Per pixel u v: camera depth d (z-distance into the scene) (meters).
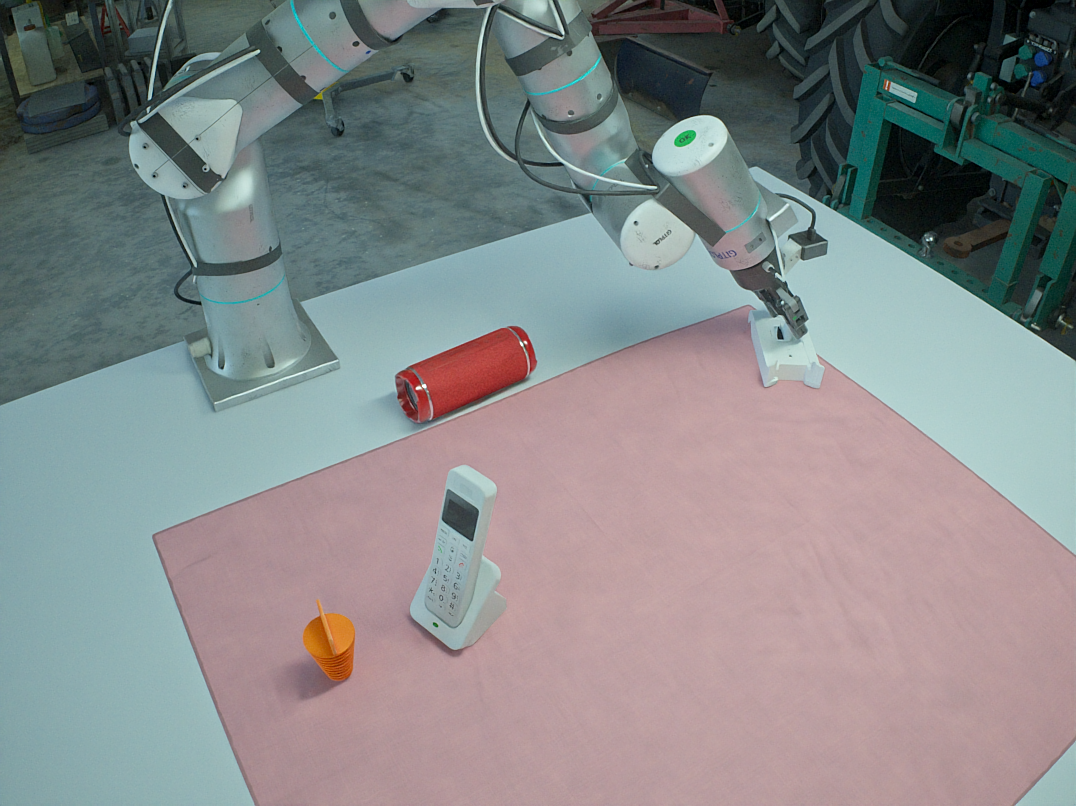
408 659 0.861
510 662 0.859
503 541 0.983
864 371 1.225
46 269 3.210
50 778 0.737
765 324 1.260
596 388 1.193
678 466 1.076
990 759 0.755
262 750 0.777
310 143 4.065
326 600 0.916
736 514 1.013
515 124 4.212
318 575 0.942
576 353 1.256
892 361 1.244
